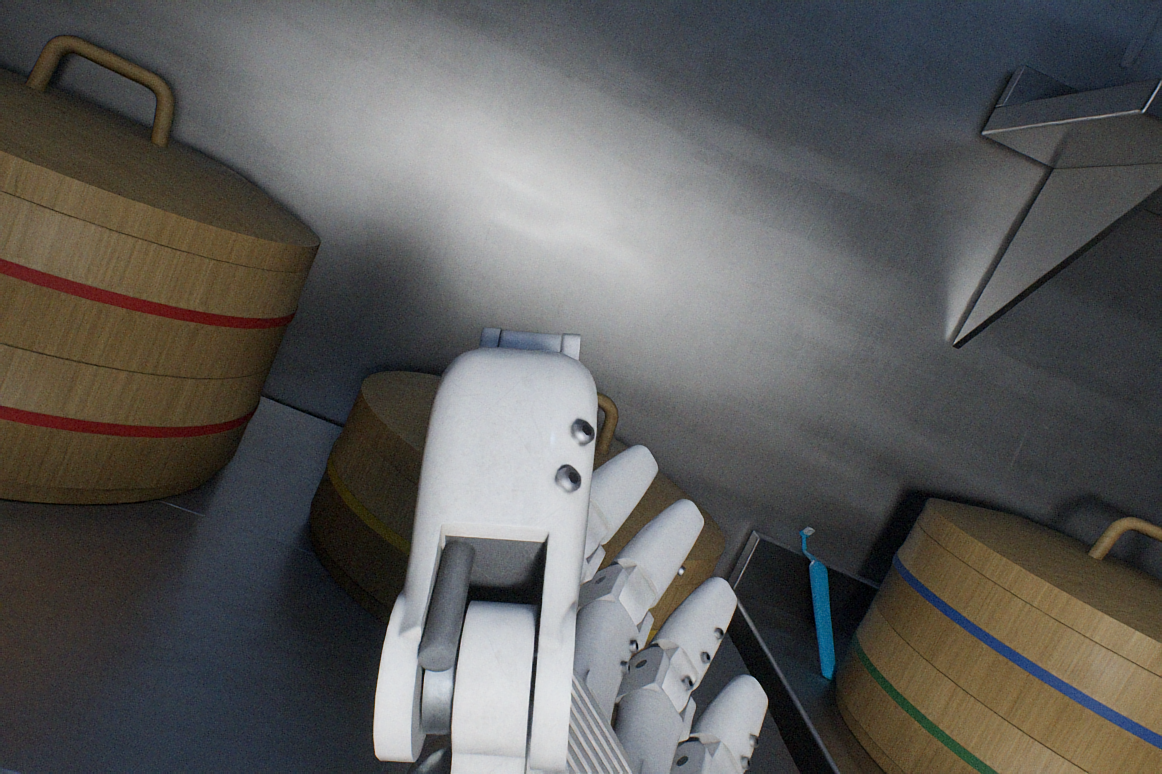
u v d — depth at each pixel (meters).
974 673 0.621
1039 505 0.927
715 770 0.199
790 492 0.903
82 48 0.565
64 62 0.769
